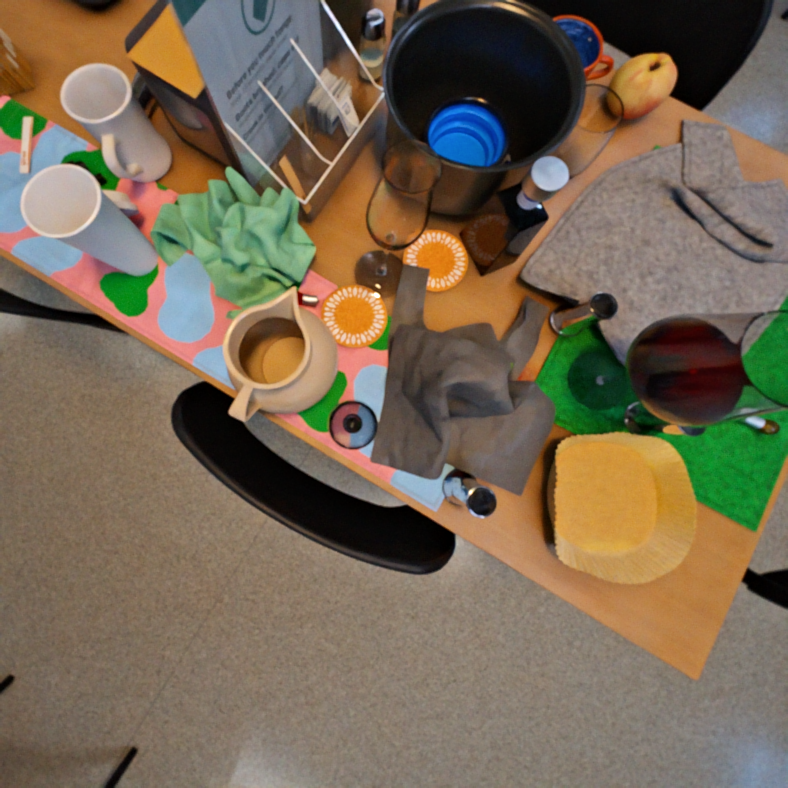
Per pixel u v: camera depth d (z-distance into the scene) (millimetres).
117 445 1232
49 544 1190
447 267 542
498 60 498
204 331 534
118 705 1128
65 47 597
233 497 1210
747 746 1116
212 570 1180
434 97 558
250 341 491
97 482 1216
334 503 544
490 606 1167
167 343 531
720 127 569
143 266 522
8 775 1102
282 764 1107
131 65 593
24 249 550
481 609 1166
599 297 453
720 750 1114
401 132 439
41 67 592
